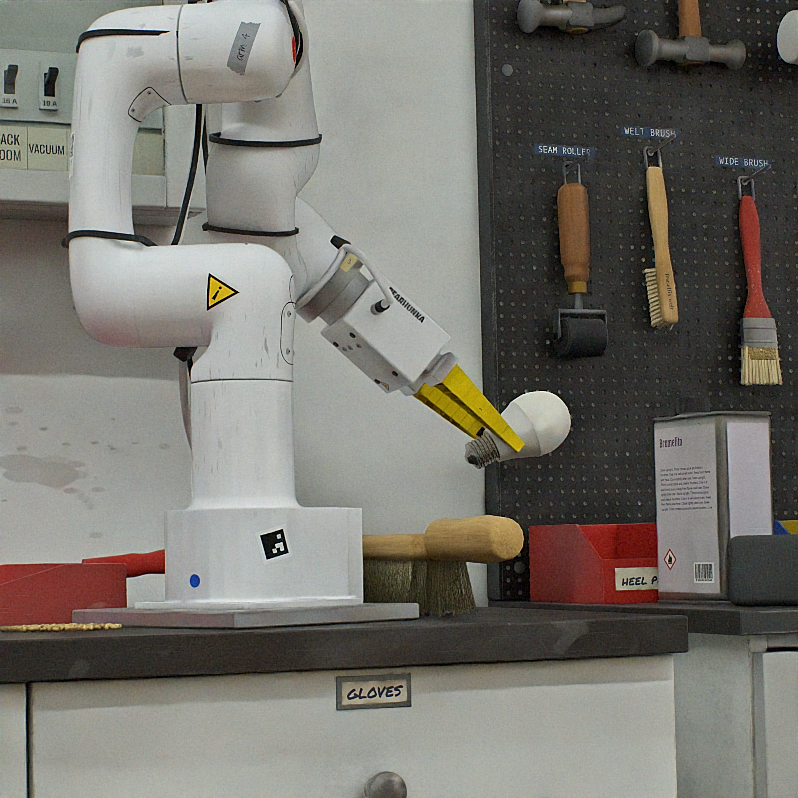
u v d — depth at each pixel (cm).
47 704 137.9
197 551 153.3
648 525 200.6
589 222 211.8
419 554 162.3
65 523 191.5
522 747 151.1
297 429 201.0
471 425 189.2
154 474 195.1
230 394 155.5
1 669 134.9
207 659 140.3
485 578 207.5
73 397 192.7
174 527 155.2
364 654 144.7
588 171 212.1
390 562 166.0
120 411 194.3
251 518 152.7
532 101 210.2
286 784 143.9
